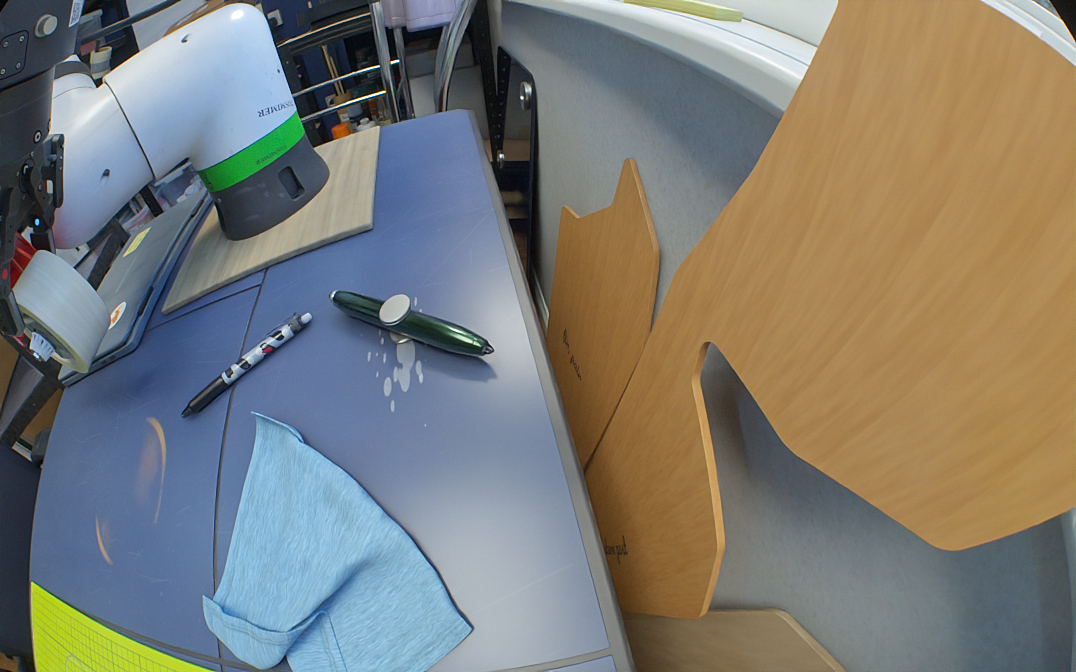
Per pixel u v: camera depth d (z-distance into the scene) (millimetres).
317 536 166
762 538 223
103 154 138
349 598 156
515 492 189
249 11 189
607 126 349
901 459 74
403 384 229
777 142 104
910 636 79
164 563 155
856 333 91
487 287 270
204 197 425
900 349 74
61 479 178
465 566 169
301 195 344
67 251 835
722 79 127
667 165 262
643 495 304
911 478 70
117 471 192
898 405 76
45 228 101
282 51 661
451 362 236
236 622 130
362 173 376
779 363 132
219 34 173
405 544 165
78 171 121
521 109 689
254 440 210
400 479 195
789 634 159
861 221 80
